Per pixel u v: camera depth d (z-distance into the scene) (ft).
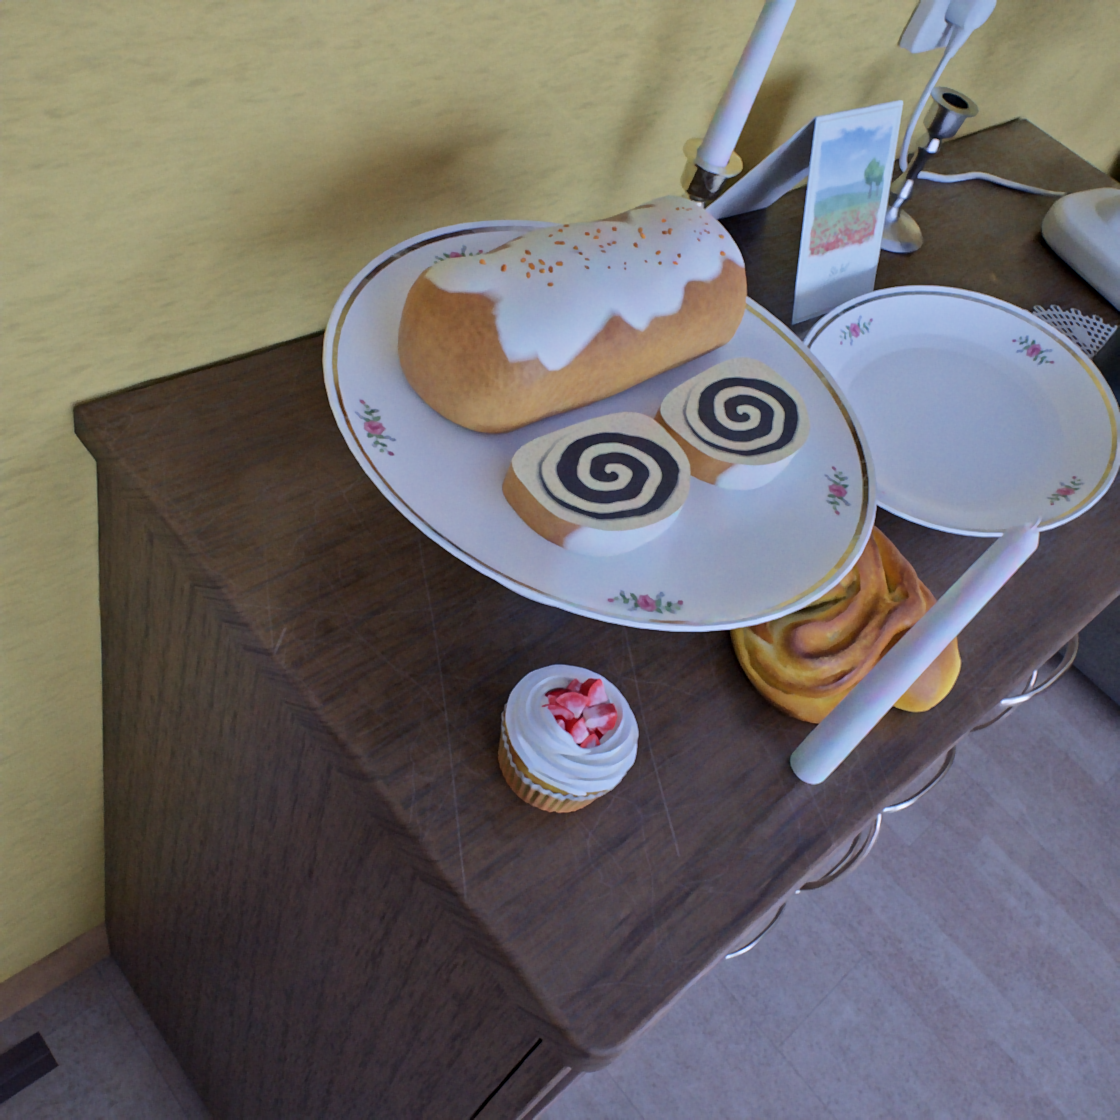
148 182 1.798
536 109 2.297
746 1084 4.353
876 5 2.904
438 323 1.719
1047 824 5.611
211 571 1.877
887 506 2.329
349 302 1.884
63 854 3.309
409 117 2.074
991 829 5.489
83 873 3.494
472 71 2.098
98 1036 3.833
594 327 1.763
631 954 1.657
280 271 2.139
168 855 2.914
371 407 1.768
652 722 1.934
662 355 1.915
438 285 1.724
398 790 1.716
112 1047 3.824
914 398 2.748
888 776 2.008
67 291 1.847
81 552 2.353
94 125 1.667
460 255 2.087
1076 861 5.515
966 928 5.088
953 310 2.977
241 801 2.322
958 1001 4.844
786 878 1.814
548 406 1.786
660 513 1.721
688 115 2.684
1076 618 2.433
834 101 3.120
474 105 2.167
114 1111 3.712
